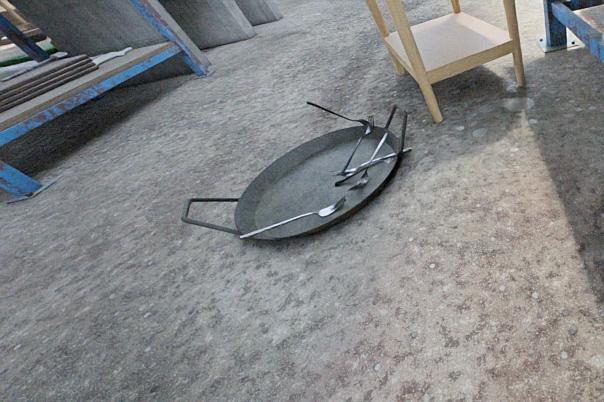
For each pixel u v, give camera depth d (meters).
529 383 0.397
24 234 0.827
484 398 0.393
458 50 0.914
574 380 0.392
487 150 0.785
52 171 1.093
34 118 1.029
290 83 1.393
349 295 0.534
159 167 0.991
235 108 1.270
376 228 0.643
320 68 1.486
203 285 0.601
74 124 1.435
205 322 0.539
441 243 0.587
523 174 0.696
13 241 0.811
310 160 0.875
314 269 0.588
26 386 0.502
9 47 4.327
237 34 2.210
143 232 0.754
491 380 0.406
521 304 0.476
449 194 0.685
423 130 0.907
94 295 0.626
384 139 0.841
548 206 0.615
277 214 0.722
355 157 0.848
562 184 0.654
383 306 0.509
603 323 0.437
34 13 1.498
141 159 1.054
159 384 0.470
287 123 1.087
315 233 0.660
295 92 1.300
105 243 0.745
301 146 0.888
